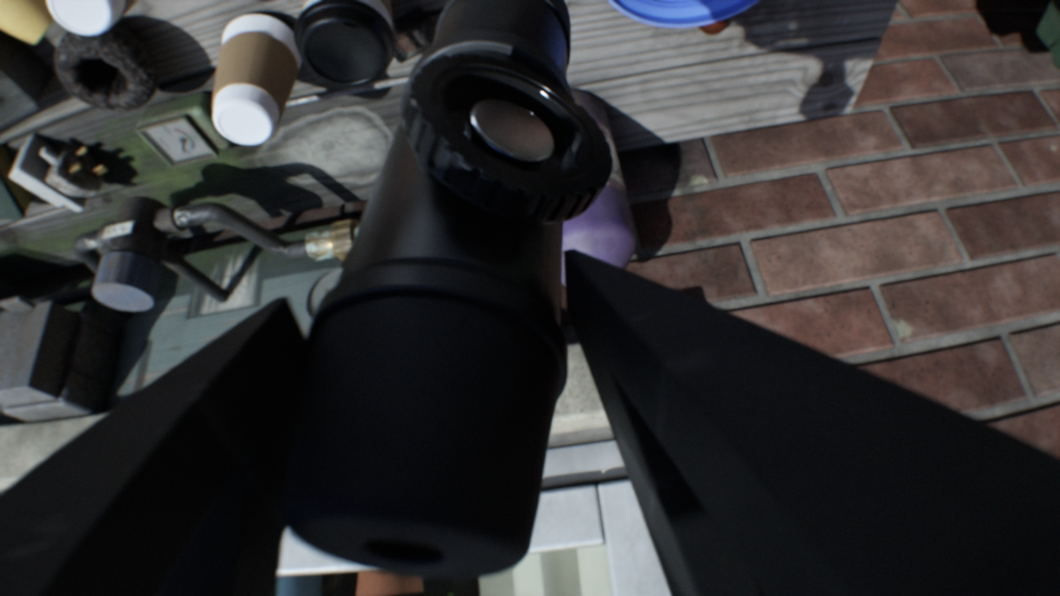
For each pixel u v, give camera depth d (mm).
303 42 326
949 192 545
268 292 599
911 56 643
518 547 56
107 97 407
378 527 52
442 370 57
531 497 59
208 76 457
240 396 57
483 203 69
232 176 573
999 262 505
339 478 51
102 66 404
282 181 591
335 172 589
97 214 594
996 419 440
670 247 573
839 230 546
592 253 446
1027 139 563
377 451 52
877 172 570
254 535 56
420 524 50
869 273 520
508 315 64
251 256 627
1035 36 630
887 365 478
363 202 665
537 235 77
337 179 599
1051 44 437
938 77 618
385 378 56
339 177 597
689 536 51
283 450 65
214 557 52
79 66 379
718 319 50
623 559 484
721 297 534
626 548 488
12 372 491
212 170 560
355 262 70
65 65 368
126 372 581
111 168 534
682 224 581
